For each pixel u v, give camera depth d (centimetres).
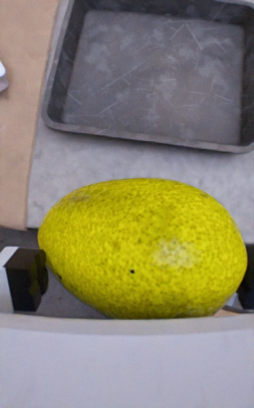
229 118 41.8
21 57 45.4
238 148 36.3
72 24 42.1
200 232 7.5
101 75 43.8
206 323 5.1
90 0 44.0
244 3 40.3
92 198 9.6
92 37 45.1
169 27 44.9
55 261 9.6
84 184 41.2
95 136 42.5
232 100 42.3
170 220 7.7
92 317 116.5
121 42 44.7
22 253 9.5
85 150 42.1
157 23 45.2
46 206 40.8
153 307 7.3
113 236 7.9
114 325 5.1
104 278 7.8
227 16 43.0
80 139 42.5
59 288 119.3
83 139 42.4
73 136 42.6
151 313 7.4
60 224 9.8
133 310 7.5
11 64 45.1
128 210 8.3
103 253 7.9
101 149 42.1
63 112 42.6
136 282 7.3
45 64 44.8
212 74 43.1
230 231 8.0
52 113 39.7
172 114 42.2
